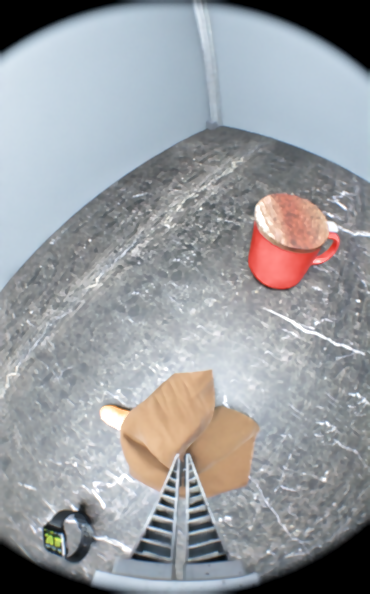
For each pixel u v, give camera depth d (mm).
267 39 197
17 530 146
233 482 170
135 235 366
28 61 137
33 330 323
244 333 256
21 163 277
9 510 168
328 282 258
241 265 298
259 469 178
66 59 178
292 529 122
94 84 257
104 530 159
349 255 268
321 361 217
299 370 220
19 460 219
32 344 310
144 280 319
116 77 270
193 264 315
